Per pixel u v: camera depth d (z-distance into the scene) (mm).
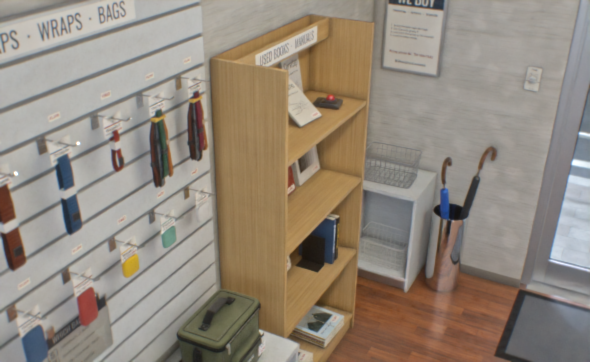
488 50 3396
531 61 3322
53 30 1625
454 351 3399
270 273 2587
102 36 1782
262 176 2402
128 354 2231
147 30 1936
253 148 2367
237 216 2540
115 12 1801
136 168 2039
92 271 1966
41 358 1749
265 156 2357
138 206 2092
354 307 3491
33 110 1628
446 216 3623
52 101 1676
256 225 2515
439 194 3872
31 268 1744
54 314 1863
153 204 2161
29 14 1562
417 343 3448
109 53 1818
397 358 3345
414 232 3658
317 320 3338
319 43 2923
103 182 1919
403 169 3845
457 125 3643
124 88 1905
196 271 2503
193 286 2509
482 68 3449
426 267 3871
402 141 3837
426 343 3449
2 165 1502
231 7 2346
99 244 1980
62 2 1657
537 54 3295
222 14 2306
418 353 3380
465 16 3377
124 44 1863
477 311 3693
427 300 3773
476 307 3725
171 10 2027
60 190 1687
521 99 3424
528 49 3304
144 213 2144
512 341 3469
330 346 3291
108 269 2046
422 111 3702
